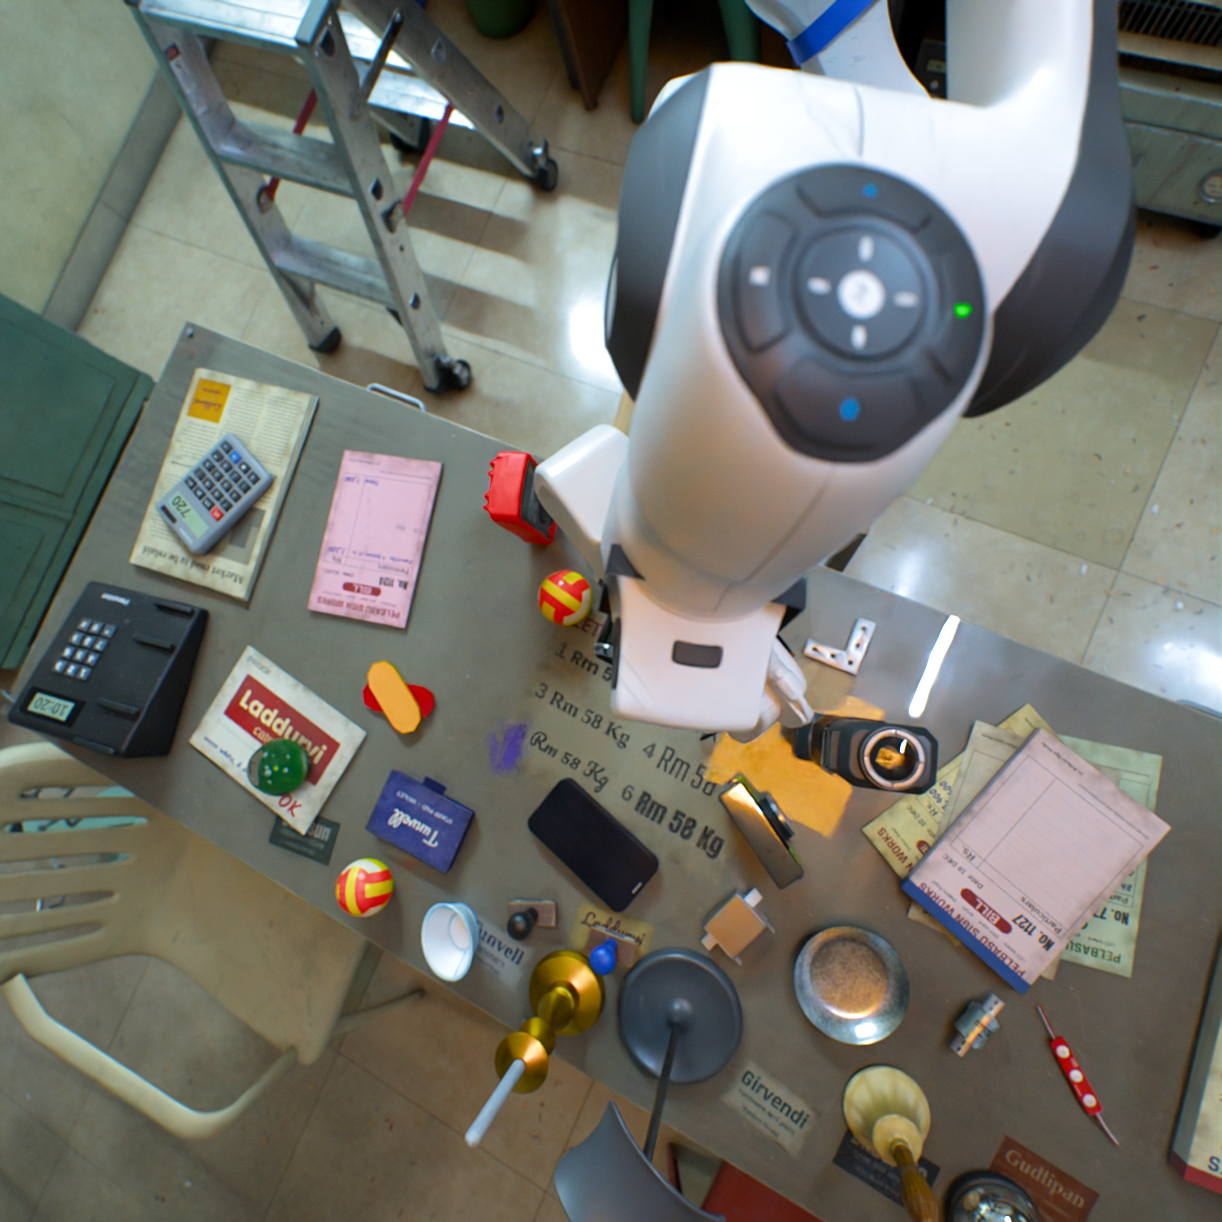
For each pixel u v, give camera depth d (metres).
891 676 0.732
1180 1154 0.617
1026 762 0.679
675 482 0.196
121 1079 1.081
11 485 1.698
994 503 1.540
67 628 0.900
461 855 0.802
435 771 0.821
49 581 1.875
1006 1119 0.661
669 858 0.754
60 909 1.169
